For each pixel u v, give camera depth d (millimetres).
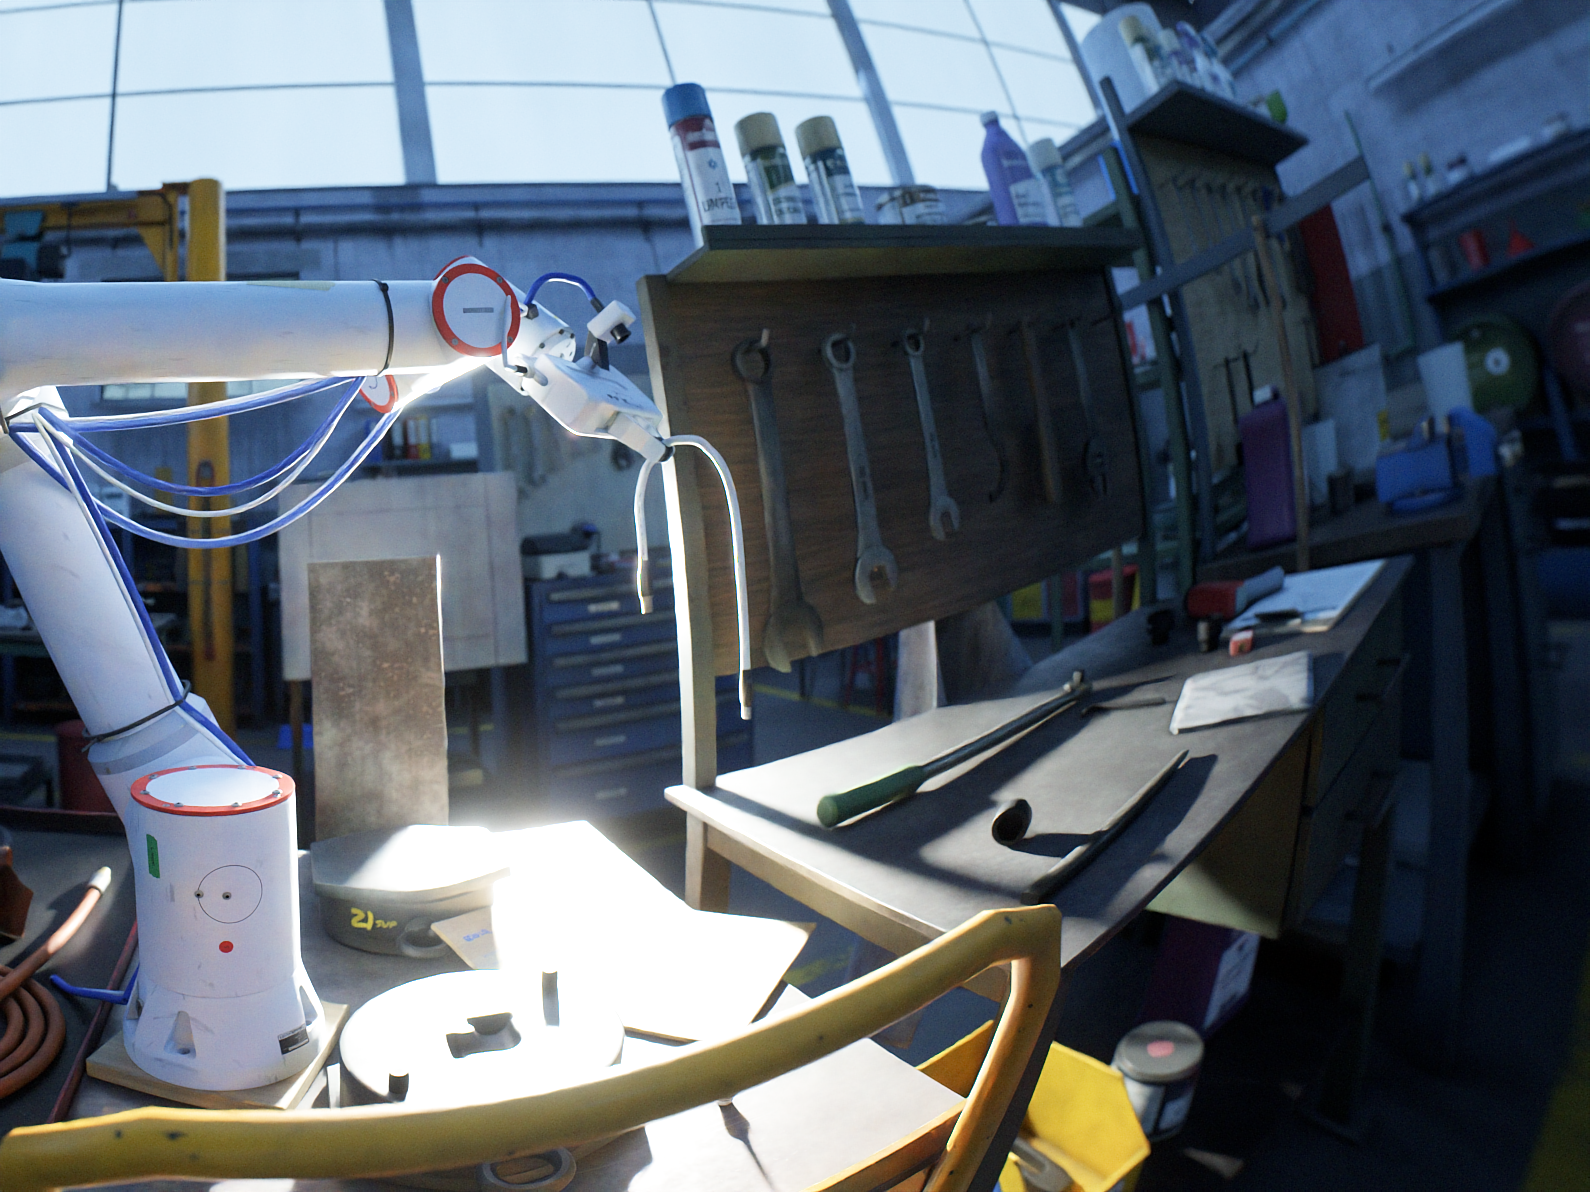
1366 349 462
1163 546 798
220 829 431
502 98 6803
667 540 2936
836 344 834
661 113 6751
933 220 826
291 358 577
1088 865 245
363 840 720
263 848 437
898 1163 128
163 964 408
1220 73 896
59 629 592
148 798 460
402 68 6760
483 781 2559
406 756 886
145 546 5464
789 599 736
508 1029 353
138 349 544
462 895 587
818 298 894
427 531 2614
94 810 2712
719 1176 194
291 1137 150
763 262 834
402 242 6242
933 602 762
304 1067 380
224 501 3019
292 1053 379
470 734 2989
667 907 562
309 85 6786
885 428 837
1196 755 260
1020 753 490
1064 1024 372
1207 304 816
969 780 490
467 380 5883
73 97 6798
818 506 811
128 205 3473
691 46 6997
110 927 649
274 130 6727
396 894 586
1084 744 426
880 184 6349
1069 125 6717
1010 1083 110
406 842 704
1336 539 341
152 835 441
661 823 2252
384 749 890
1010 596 3401
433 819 859
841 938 1208
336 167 6604
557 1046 318
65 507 622
